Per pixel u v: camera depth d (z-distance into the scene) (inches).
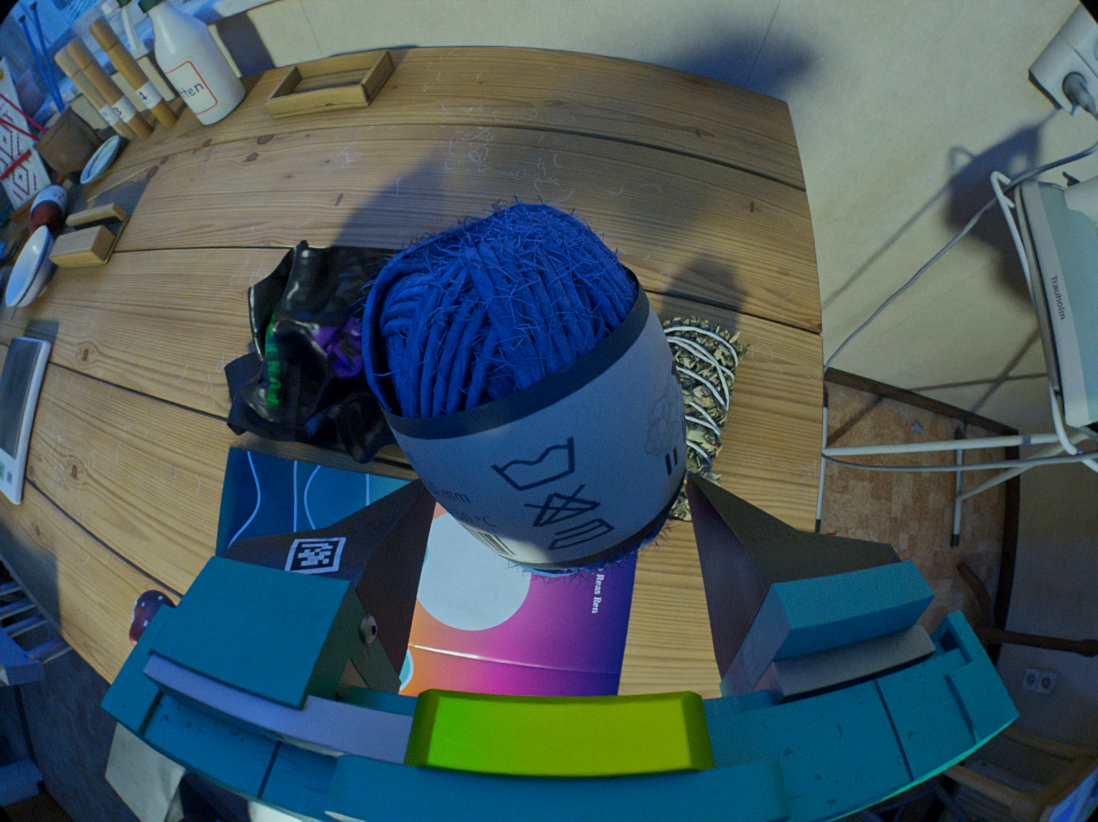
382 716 2.02
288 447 10.70
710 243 12.08
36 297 12.45
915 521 38.79
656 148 13.07
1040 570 29.15
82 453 10.55
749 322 11.50
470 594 9.91
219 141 13.78
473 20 13.79
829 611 2.48
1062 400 6.54
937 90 10.05
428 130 13.20
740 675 3.09
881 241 21.01
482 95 13.63
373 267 9.71
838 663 2.44
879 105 12.54
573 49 14.95
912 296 24.66
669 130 13.20
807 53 11.77
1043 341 7.52
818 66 12.16
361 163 12.89
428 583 9.95
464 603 9.85
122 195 13.53
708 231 12.18
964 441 27.08
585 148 12.91
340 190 12.63
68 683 31.25
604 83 13.82
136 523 10.07
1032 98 6.82
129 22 6.38
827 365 25.16
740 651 3.18
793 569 3.00
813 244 12.20
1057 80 4.59
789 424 10.86
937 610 36.16
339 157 13.02
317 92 12.70
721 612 3.73
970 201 14.54
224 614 2.43
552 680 9.43
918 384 37.31
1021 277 16.92
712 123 13.38
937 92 10.14
